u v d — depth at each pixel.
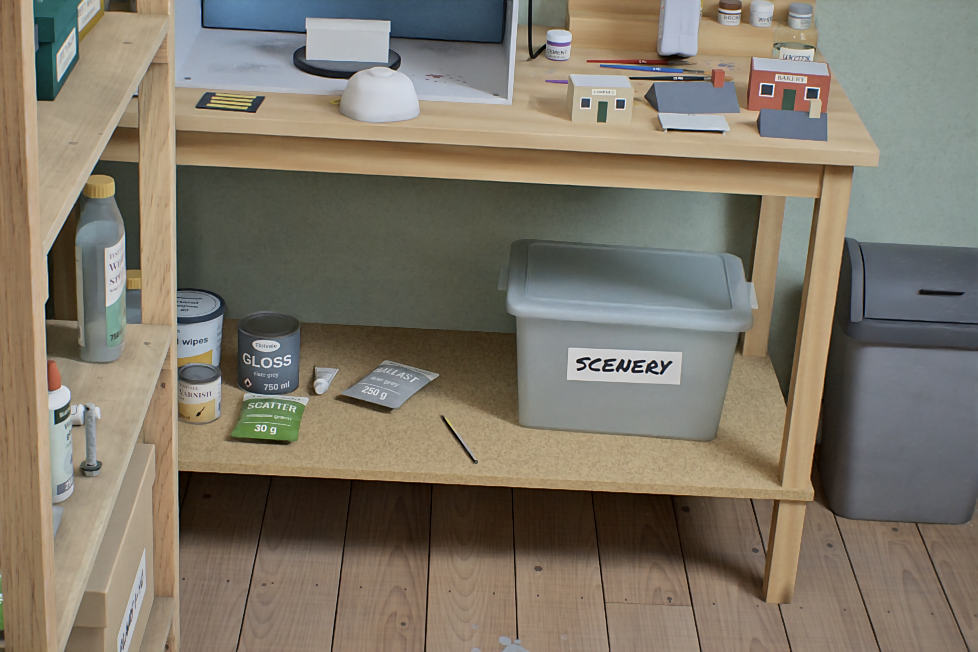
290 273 3.585
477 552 3.287
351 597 3.135
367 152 2.875
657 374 3.172
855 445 3.394
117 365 2.576
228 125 2.820
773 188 2.900
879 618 3.167
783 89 2.971
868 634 3.121
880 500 3.443
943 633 3.137
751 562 3.308
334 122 2.820
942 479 3.423
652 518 3.428
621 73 3.133
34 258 1.749
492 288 3.599
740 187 2.900
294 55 3.043
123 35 2.422
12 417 1.806
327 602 3.117
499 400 3.331
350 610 3.099
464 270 3.584
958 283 3.303
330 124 2.820
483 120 2.868
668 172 2.889
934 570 3.323
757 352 3.555
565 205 3.532
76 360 2.583
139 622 2.735
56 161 1.987
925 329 3.277
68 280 3.491
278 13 3.190
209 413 3.186
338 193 3.521
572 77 2.906
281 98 2.910
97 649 2.449
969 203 3.534
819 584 3.255
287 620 3.062
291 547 3.267
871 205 3.534
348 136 2.828
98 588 2.415
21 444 1.818
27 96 1.684
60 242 3.461
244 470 3.076
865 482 3.426
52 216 1.846
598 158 2.880
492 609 3.126
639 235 3.557
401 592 3.157
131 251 3.566
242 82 2.945
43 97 2.163
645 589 3.209
